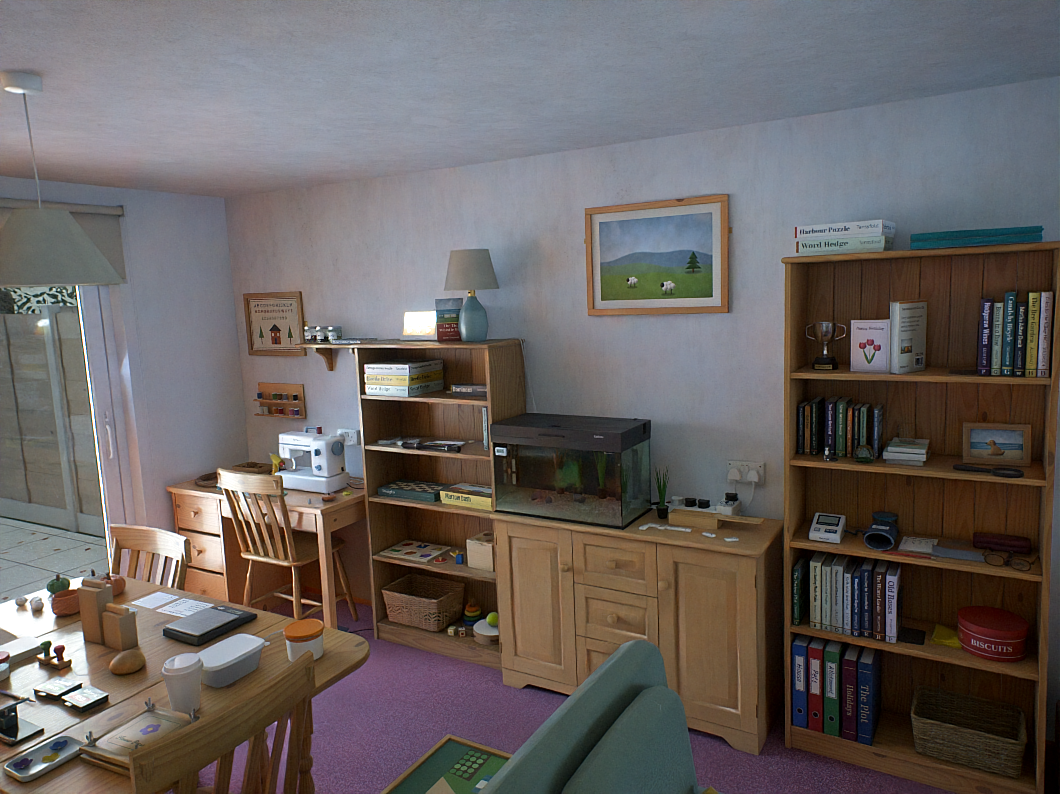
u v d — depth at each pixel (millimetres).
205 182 3884
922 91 2567
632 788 1347
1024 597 2685
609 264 3314
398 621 3870
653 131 3005
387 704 3304
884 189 2753
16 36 1707
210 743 1586
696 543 2843
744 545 2796
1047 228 2535
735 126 2981
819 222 2875
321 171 3655
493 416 3378
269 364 4505
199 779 2856
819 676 2810
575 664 3209
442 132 2852
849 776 2730
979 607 2701
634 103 2520
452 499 3611
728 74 2219
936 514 2784
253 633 2313
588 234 3335
